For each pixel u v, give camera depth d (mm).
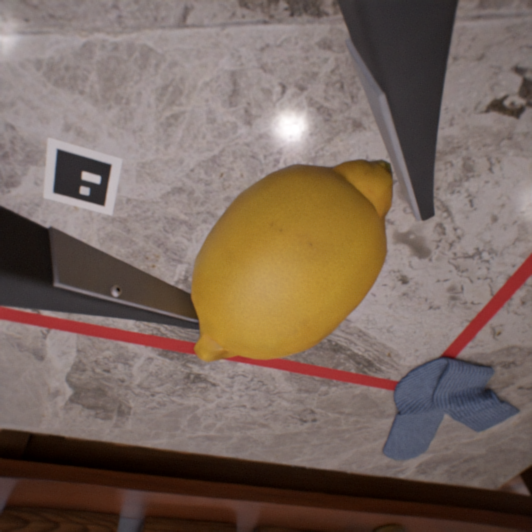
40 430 709
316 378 657
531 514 1186
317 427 742
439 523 1040
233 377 646
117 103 391
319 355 624
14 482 817
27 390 642
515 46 377
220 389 663
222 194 453
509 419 756
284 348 120
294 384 664
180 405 683
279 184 116
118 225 471
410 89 72
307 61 377
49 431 712
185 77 380
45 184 436
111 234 478
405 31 61
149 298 119
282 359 625
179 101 392
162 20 352
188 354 609
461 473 876
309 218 109
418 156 92
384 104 75
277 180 117
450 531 1074
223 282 114
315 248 108
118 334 576
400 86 71
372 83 74
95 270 104
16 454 871
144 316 120
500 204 478
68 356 599
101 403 670
